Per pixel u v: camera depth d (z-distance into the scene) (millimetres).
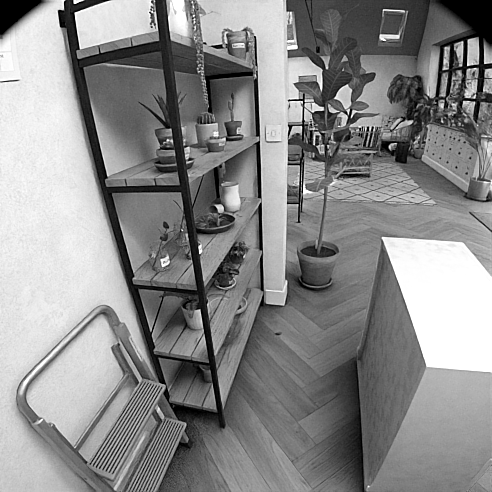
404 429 796
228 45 1261
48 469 746
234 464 1228
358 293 2246
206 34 1410
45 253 717
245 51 1226
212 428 1381
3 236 601
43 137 667
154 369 1303
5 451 617
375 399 1204
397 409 896
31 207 663
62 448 712
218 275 1501
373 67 8198
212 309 1413
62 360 795
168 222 1316
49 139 685
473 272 995
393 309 1072
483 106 13336
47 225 714
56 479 773
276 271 2051
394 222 3424
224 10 1330
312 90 1805
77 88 718
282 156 1650
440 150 5586
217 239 1270
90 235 867
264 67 1435
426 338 741
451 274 993
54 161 710
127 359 1101
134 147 1026
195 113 1471
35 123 638
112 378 1020
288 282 2440
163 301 1333
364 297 2198
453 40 5472
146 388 1056
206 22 1378
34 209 672
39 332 715
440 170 5515
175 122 710
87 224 850
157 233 1235
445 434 771
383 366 1136
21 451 663
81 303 854
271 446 1288
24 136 617
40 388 724
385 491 1002
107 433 900
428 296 894
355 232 3230
